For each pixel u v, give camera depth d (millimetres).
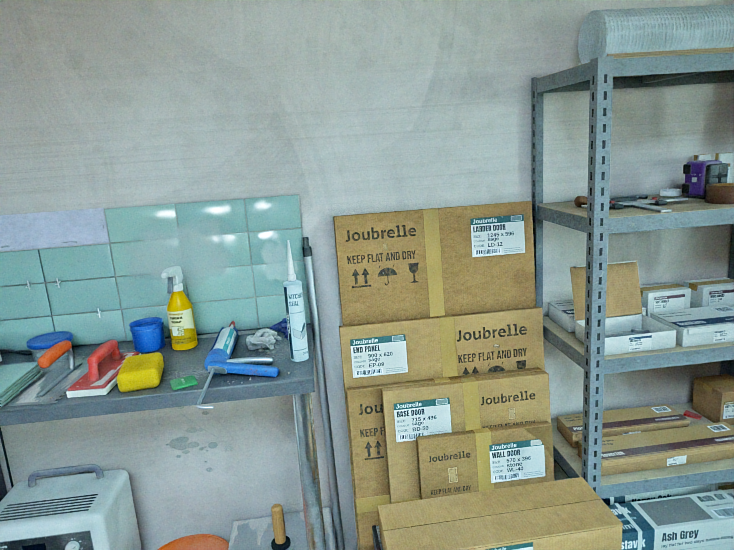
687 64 1331
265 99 1619
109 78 1560
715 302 1779
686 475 1586
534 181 1734
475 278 1736
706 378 1904
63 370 1499
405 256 1704
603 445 1667
